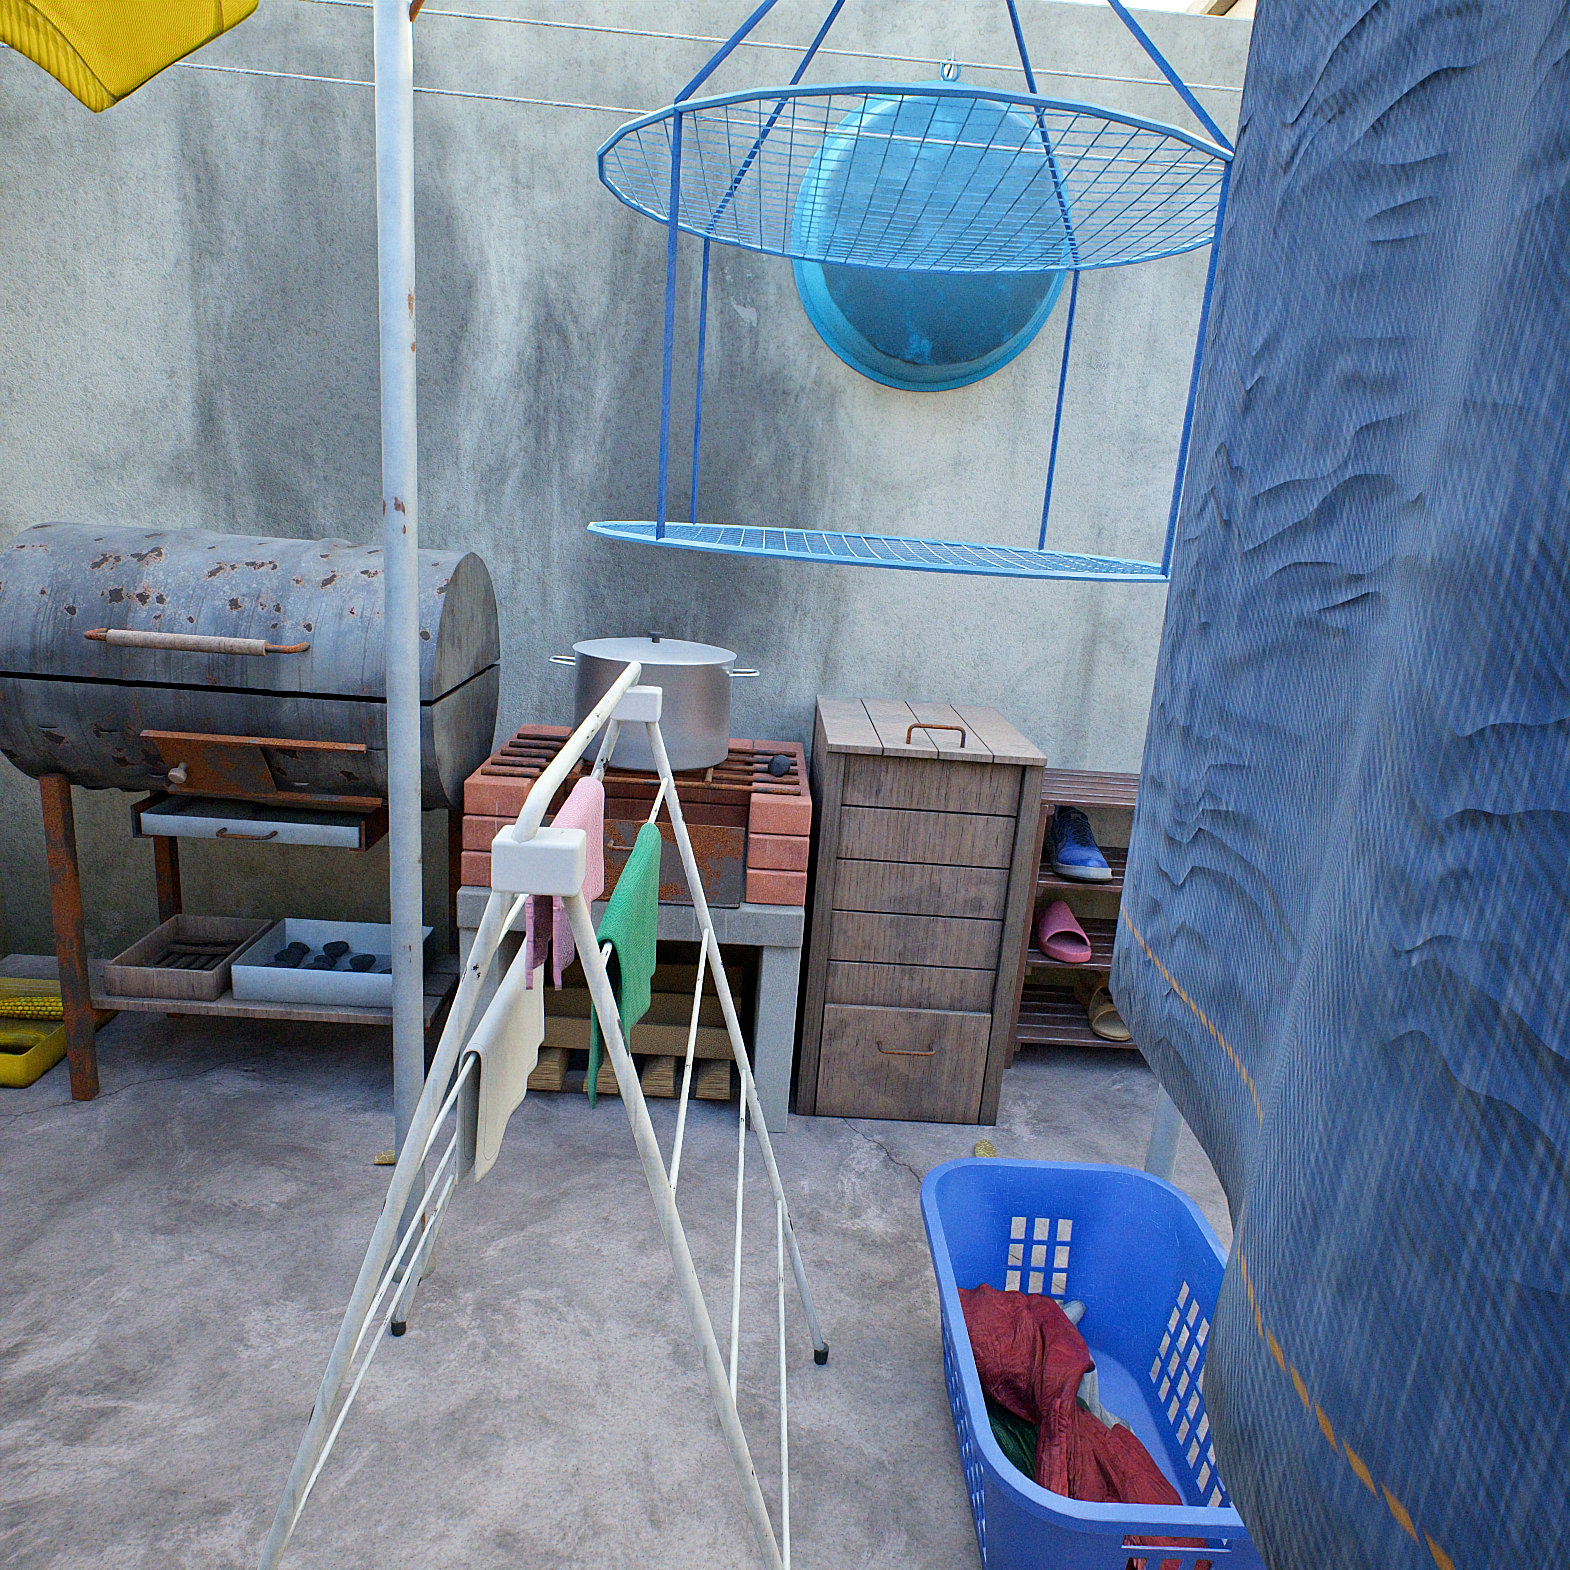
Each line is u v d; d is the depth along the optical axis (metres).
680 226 0.952
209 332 2.231
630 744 1.967
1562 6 0.090
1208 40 2.137
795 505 2.345
